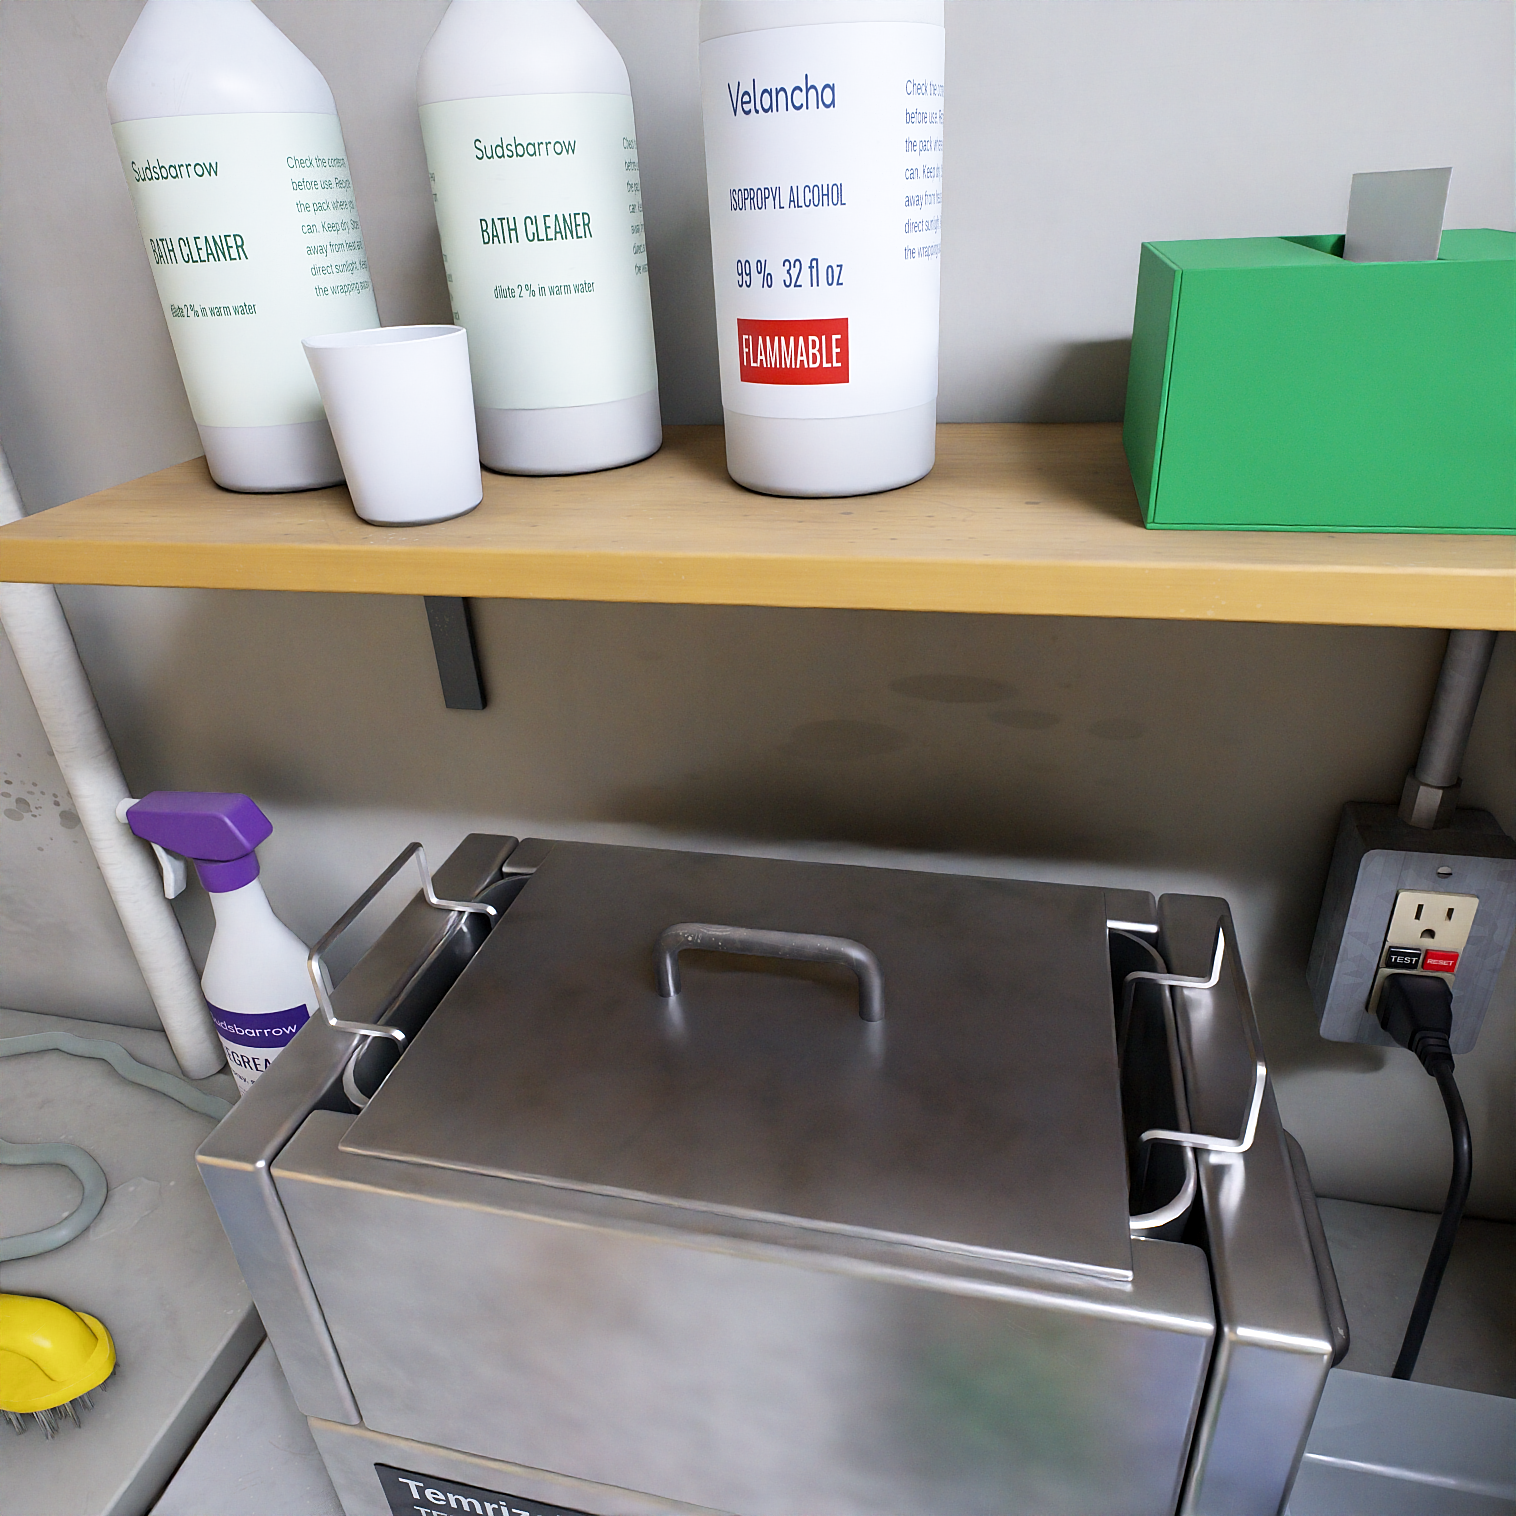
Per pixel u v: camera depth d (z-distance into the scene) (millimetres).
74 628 679
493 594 366
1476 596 295
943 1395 334
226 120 380
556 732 631
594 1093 378
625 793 639
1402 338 299
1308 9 401
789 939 396
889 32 325
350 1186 356
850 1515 377
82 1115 769
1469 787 522
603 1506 414
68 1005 862
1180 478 329
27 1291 644
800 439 378
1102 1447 328
